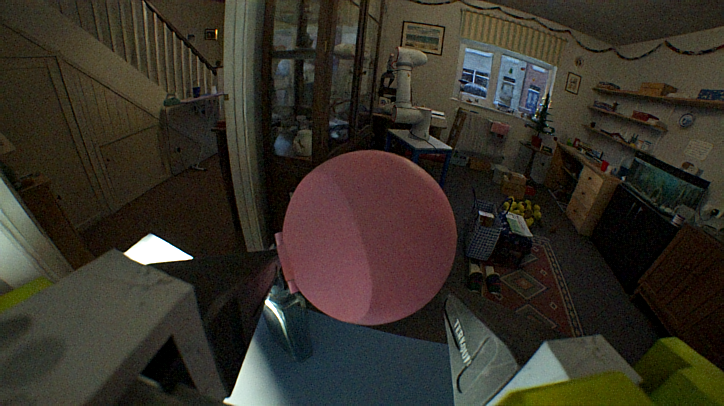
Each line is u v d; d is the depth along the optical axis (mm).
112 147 1459
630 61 1626
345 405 241
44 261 299
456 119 2122
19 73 657
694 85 952
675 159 1157
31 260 254
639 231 1265
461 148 3280
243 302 56
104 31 1395
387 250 69
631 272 1263
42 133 869
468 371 59
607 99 2102
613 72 1939
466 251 1664
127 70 1370
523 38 2274
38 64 732
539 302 1291
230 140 1035
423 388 267
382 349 321
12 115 681
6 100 634
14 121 698
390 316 69
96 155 1317
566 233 2050
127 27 1605
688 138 1034
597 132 2353
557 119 2679
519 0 1841
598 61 2043
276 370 271
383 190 74
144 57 1975
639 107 1568
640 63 1487
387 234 70
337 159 80
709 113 858
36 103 789
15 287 220
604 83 1972
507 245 1555
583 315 1159
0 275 198
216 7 2682
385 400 251
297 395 245
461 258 1663
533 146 2643
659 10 902
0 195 230
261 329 323
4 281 204
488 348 54
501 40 2398
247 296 59
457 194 2520
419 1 2462
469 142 3198
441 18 2537
